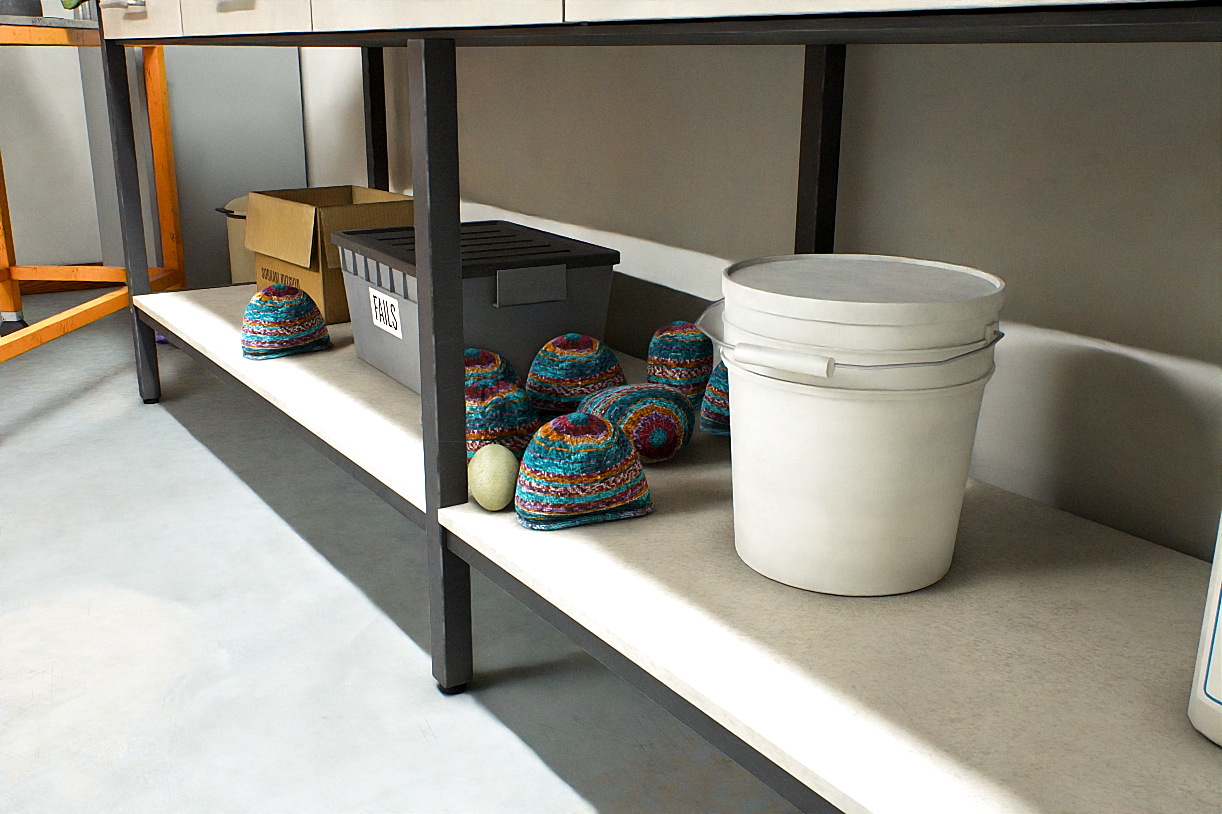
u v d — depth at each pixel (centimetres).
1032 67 131.5
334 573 171.3
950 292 107.4
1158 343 124.1
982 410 144.7
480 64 235.3
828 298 104.2
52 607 160.1
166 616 157.8
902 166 149.2
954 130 141.6
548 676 143.3
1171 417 124.2
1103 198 126.8
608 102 200.6
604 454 124.3
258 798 119.3
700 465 145.9
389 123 275.6
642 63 191.0
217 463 217.0
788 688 94.4
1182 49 117.1
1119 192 125.1
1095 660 99.2
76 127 363.7
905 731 88.4
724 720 91.8
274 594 164.5
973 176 140.4
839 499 107.1
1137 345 126.1
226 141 309.4
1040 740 87.4
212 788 120.9
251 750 127.6
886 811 79.0
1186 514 124.5
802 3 72.9
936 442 106.2
